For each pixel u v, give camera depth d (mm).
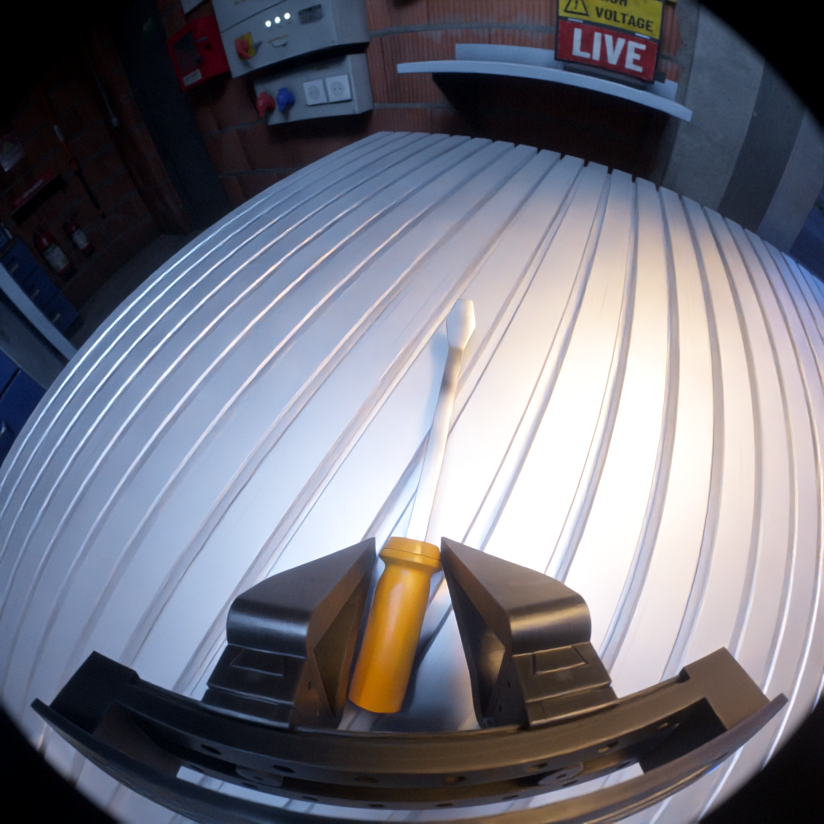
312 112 792
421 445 167
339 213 308
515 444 174
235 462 169
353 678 97
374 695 90
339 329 213
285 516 153
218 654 116
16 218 1001
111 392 211
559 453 156
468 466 158
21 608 113
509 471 167
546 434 162
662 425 170
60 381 233
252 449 173
